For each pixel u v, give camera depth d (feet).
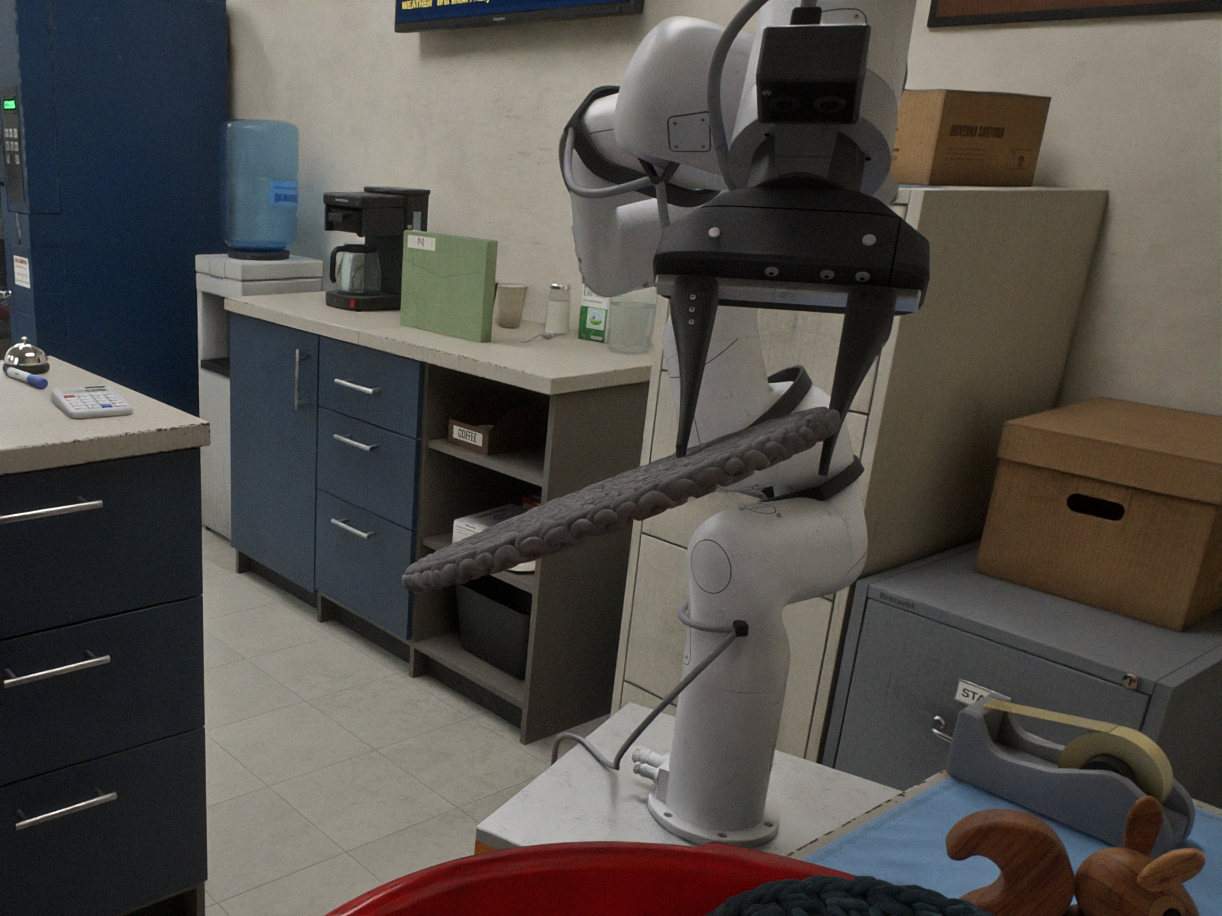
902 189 5.679
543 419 9.427
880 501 6.226
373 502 10.218
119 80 13.198
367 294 11.062
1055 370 7.005
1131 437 5.872
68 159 13.122
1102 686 5.337
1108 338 6.878
